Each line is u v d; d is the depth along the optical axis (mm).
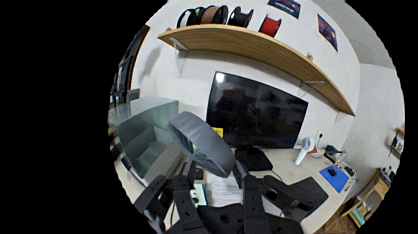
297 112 428
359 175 556
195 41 203
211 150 60
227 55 365
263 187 69
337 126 842
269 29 208
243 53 341
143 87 216
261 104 357
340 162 576
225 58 369
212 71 379
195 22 137
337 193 226
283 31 352
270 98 362
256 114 363
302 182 339
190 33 135
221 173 78
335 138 937
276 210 192
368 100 634
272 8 241
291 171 421
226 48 299
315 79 371
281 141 447
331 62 503
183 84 354
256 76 445
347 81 642
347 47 451
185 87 364
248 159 429
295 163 494
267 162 443
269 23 188
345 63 541
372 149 462
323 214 134
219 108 311
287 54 254
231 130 349
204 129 63
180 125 53
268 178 73
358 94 853
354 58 547
